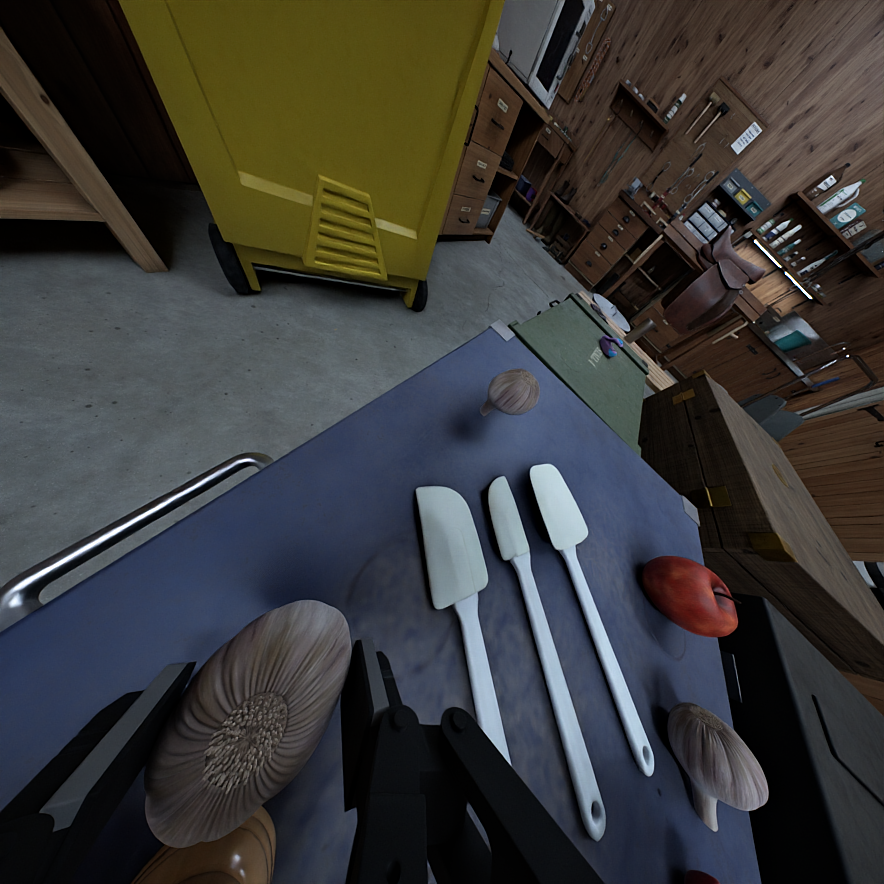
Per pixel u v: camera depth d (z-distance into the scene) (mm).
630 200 2557
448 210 1542
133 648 95
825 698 346
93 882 73
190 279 772
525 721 145
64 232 667
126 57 688
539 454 269
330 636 80
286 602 121
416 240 888
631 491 324
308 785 99
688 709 175
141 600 101
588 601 196
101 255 683
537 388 197
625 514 293
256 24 432
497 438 249
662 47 2233
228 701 58
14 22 569
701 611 199
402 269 971
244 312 807
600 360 790
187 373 649
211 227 677
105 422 532
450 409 236
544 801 132
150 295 695
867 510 1375
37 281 590
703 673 232
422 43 522
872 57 1801
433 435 212
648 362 1348
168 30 399
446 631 147
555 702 150
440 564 156
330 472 158
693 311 1609
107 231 721
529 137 1705
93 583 97
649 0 2139
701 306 1577
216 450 601
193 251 823
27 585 108
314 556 134
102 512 473
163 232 803
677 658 225
